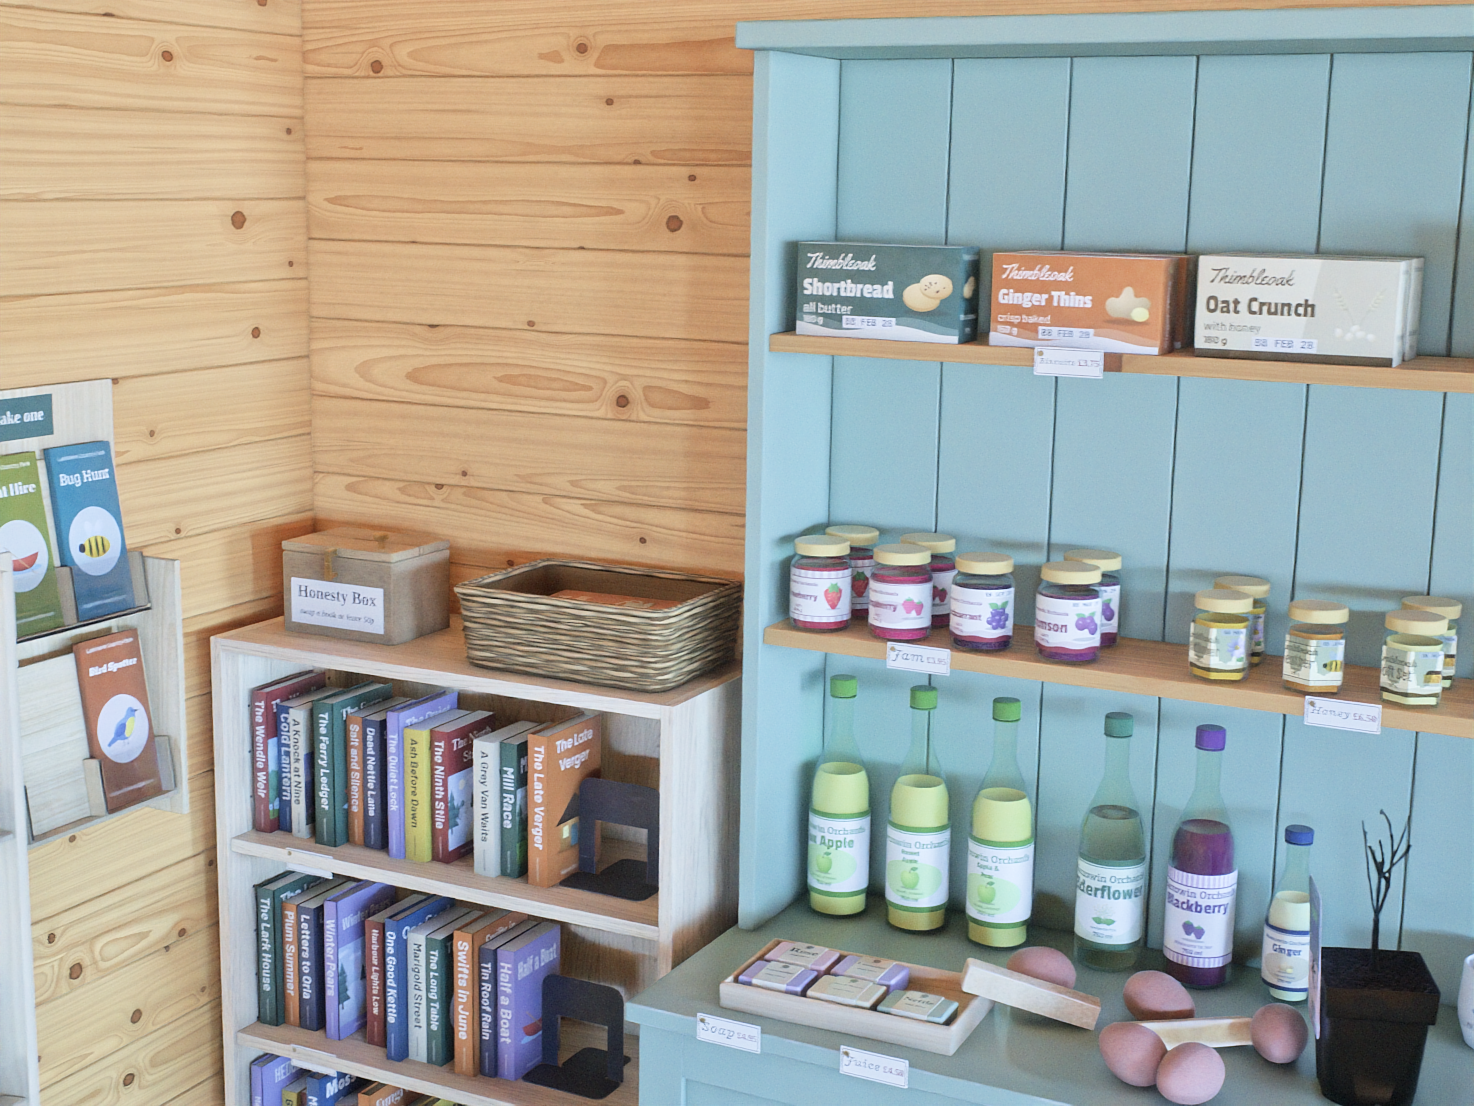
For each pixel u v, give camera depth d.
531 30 2.604
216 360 2.682
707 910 2.473
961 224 2.361
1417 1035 1.968
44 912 2.504
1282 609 2.261
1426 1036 1.976
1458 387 1.968
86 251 2.456
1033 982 2.173
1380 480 2.189
